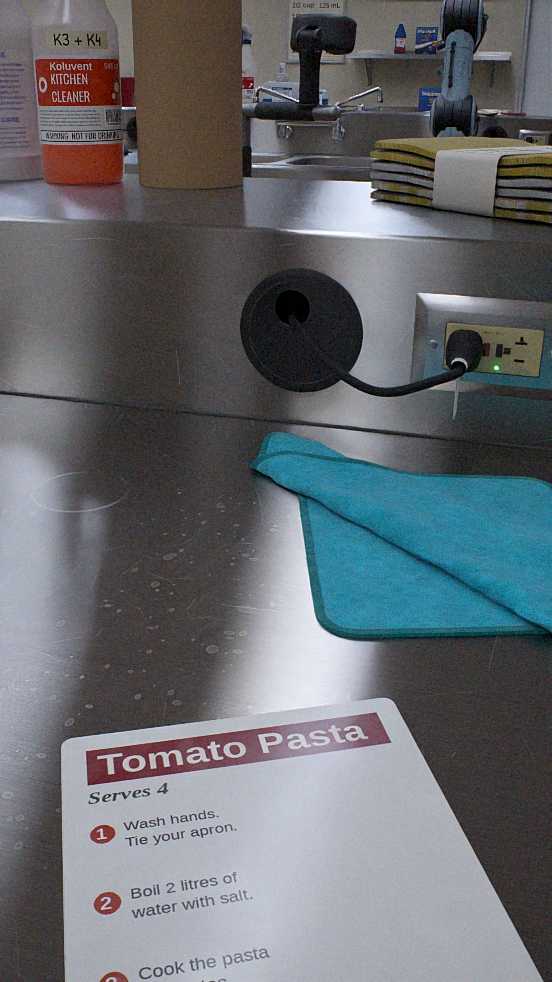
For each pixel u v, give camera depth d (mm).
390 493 565
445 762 354
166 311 691
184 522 543
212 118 851
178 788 336
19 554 505
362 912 286
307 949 273
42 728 370
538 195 675
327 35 1845
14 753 355
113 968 266
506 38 6039
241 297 671
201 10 808
